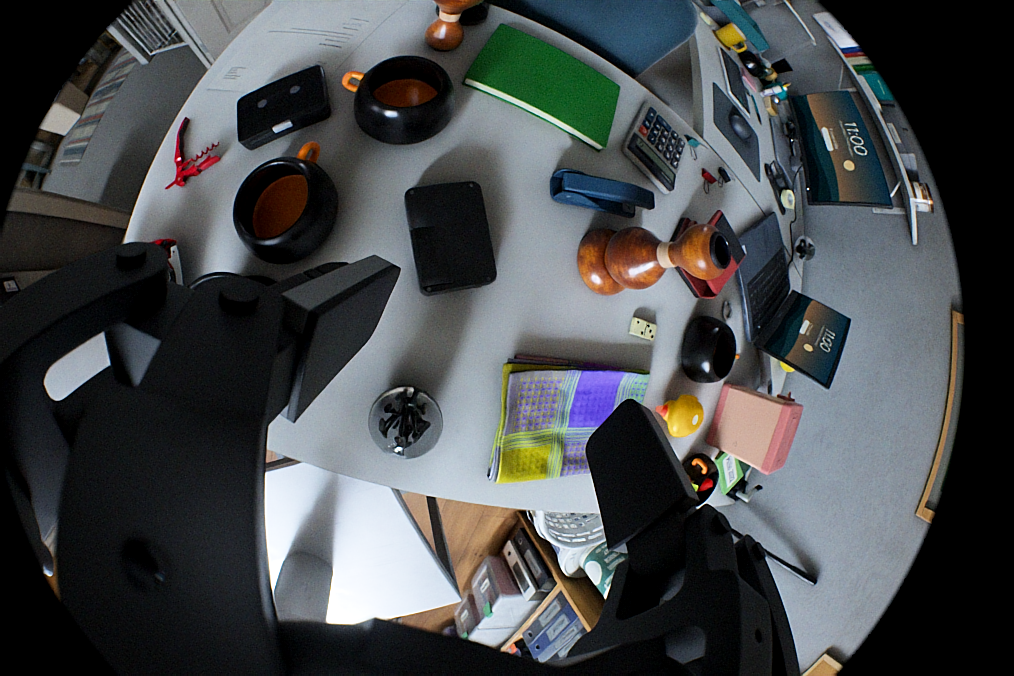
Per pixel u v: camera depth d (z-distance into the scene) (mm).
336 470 339
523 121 321
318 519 397
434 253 297
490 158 322
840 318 360
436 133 287
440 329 342
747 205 447
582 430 396
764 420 375
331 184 261
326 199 250
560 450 391
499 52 278
